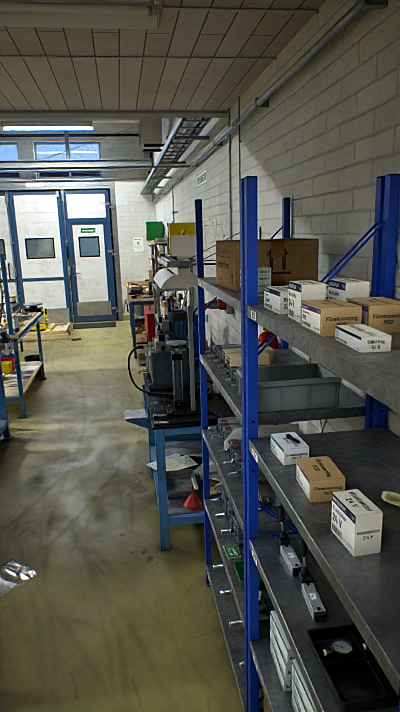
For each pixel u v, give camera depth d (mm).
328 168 1980
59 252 10959
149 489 3869
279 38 2266
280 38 2266
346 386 1945
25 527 3413
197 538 3232
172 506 3222
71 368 7464
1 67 2538
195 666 2280
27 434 5020
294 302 1206
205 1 1879
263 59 2499
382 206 1530
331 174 1956
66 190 10748
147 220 11062
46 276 11036
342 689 1106
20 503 3723
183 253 5106
